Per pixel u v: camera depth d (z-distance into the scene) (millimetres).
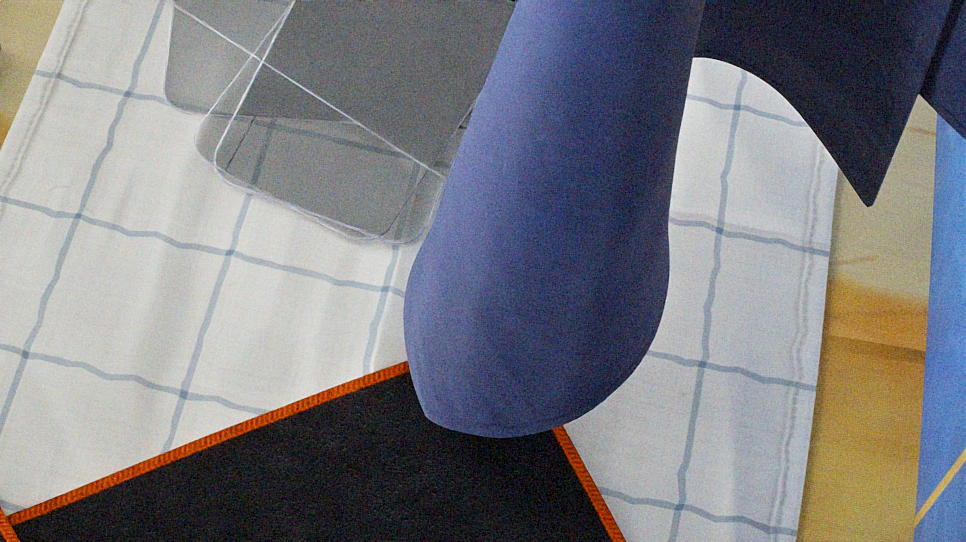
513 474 570
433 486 566
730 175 631
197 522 554
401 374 582
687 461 580
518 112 463
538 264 488
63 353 578
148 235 600
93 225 600
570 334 507
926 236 628
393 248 606
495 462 572
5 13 637
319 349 587
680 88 451
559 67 442
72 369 575
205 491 558
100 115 620
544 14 440
